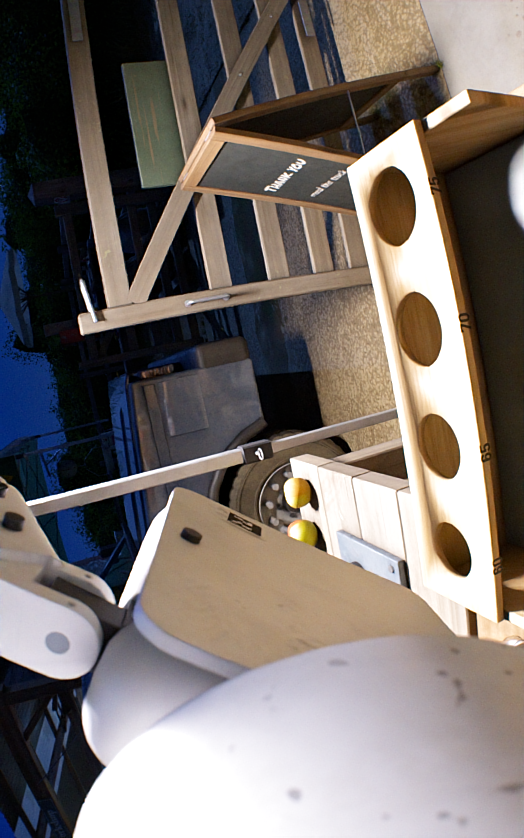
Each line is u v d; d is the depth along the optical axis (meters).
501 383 0.535
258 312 3.717
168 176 1.851
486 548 0.443
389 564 0.853
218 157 1.483
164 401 2.480
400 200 0.521
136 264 4.803
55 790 6.224
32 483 7.349
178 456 2.512
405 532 0.813
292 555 0.129
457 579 0.494
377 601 0.123
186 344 4.907
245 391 2.611
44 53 5.013
